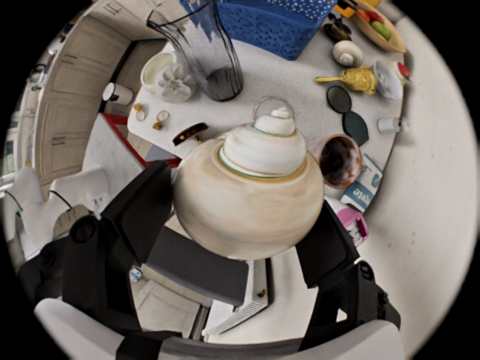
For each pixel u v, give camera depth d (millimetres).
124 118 461
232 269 406
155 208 52
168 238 404
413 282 73
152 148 788
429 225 87
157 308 1195
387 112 195
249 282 505
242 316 445
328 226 54
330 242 50
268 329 331
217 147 66
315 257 56
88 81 521
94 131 343
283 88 224
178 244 404
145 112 258
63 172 686
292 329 256
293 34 122
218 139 75
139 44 729
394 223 175
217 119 253
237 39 192
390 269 137
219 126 256
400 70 106
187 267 348
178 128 263
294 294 358
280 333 277
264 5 143
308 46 183
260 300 409
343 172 198
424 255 76
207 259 403
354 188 229
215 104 245
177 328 1072
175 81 189
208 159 56
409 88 136
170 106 251
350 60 150
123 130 1012
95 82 608
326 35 161
